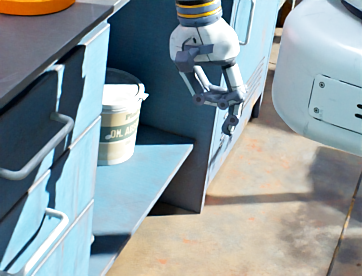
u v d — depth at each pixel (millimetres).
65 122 1134
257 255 2237
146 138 2247
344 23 716
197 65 1207
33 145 1105
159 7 2175
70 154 1244
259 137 2786
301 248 2293
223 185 2508
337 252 2299
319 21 711
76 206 1321
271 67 3263
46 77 1100
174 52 1206
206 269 2153
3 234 1073
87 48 1211
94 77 1267
